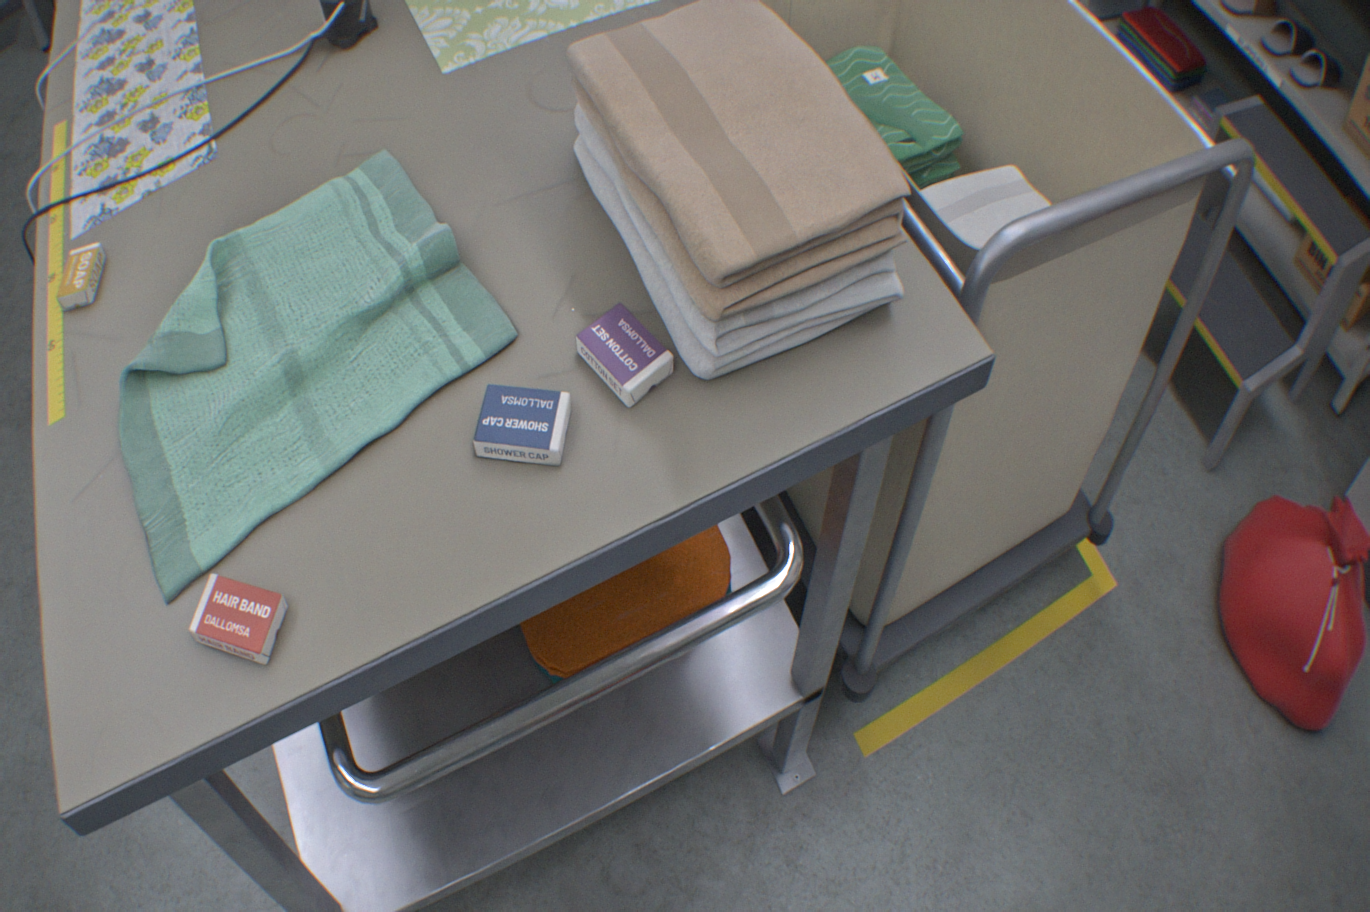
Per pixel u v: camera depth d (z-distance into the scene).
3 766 1.612
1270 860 1.337
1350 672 1.326
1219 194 1.784
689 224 0.700
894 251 0.850
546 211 0.899
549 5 1.073
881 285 0.779
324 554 0.744
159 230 0.950
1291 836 1.348
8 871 1.514
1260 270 1.975
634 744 1.299
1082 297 1.029
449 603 0.716
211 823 0.865
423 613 0.714
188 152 1.003
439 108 0.992
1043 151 1.309
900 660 1.593
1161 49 2.094
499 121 0.971
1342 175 1.824
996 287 0.934
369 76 1.036
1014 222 0.825
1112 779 1.453
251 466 0.783
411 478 0.770
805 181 0.723
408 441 0.787
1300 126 1.919
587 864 1.482
